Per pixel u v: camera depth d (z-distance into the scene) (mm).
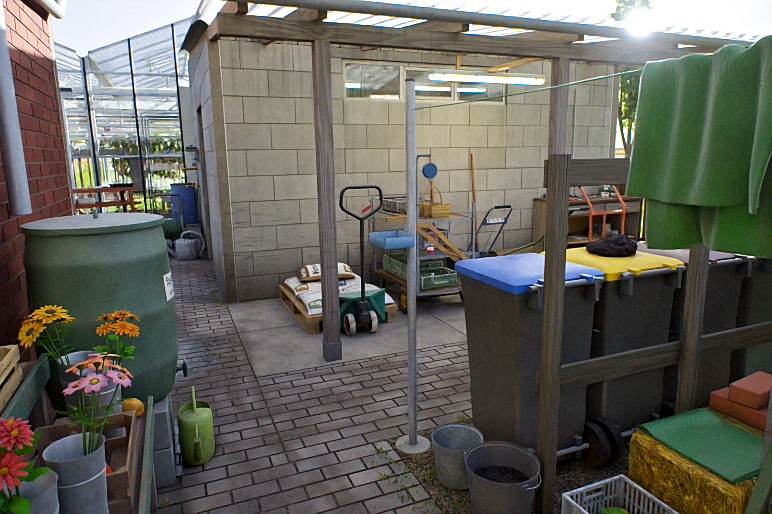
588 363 2064
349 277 5044
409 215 2354
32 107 2877
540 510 2039
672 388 2633
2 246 2164
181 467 2426
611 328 2350
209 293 5536
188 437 2406
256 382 3333
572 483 2260
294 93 5080
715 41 4232
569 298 2218
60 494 1232
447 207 4670
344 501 2167
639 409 2508
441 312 4741
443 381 3298
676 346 2252
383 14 3167
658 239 1162
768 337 2501
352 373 3450
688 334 2218
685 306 2220
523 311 2132
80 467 1230
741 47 959
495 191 6169
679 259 2489
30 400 1667
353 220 5541
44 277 2012
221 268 5323
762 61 922
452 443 2381
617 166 1954
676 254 2543
